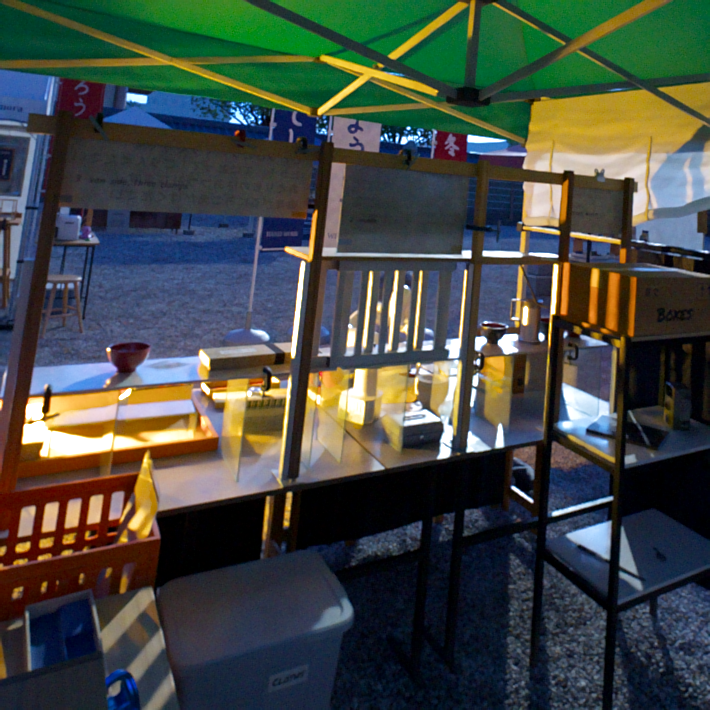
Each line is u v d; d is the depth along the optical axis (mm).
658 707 1852
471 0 1720
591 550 1984
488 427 2184
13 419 1368
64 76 2229
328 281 9099
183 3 2225
